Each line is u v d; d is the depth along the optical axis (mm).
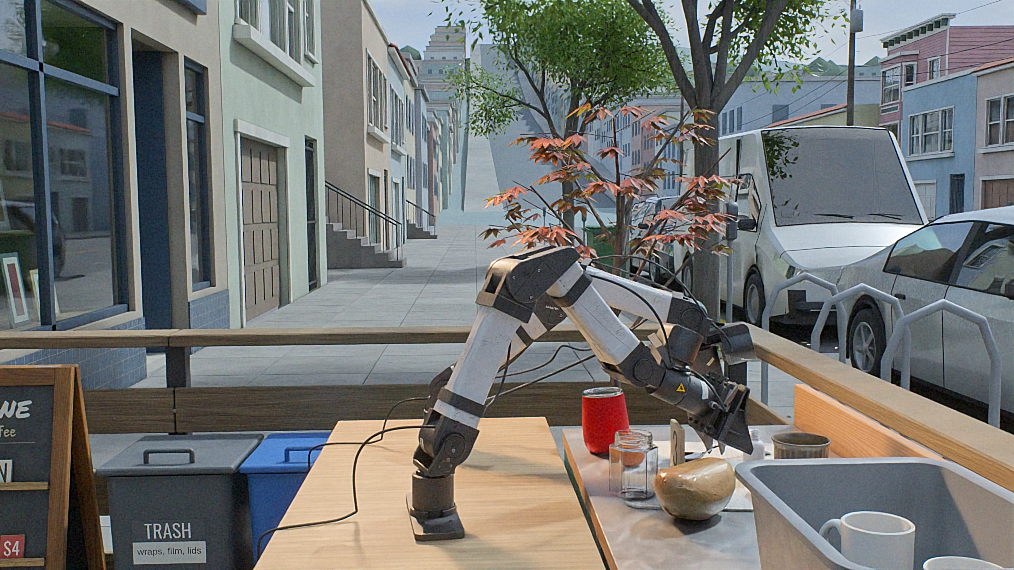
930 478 1241
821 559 925
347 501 1511
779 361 2430
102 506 3008
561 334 2967
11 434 2634
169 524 2532
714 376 1617
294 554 1282
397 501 1509
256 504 2537
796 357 2391
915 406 1804
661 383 1544
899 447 1550
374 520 1418
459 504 1490
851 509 1244
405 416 3012
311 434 2851
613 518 1457
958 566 1027
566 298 1461
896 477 1248
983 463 1460
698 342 1564
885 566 1102
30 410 2643
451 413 1394
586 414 1830
